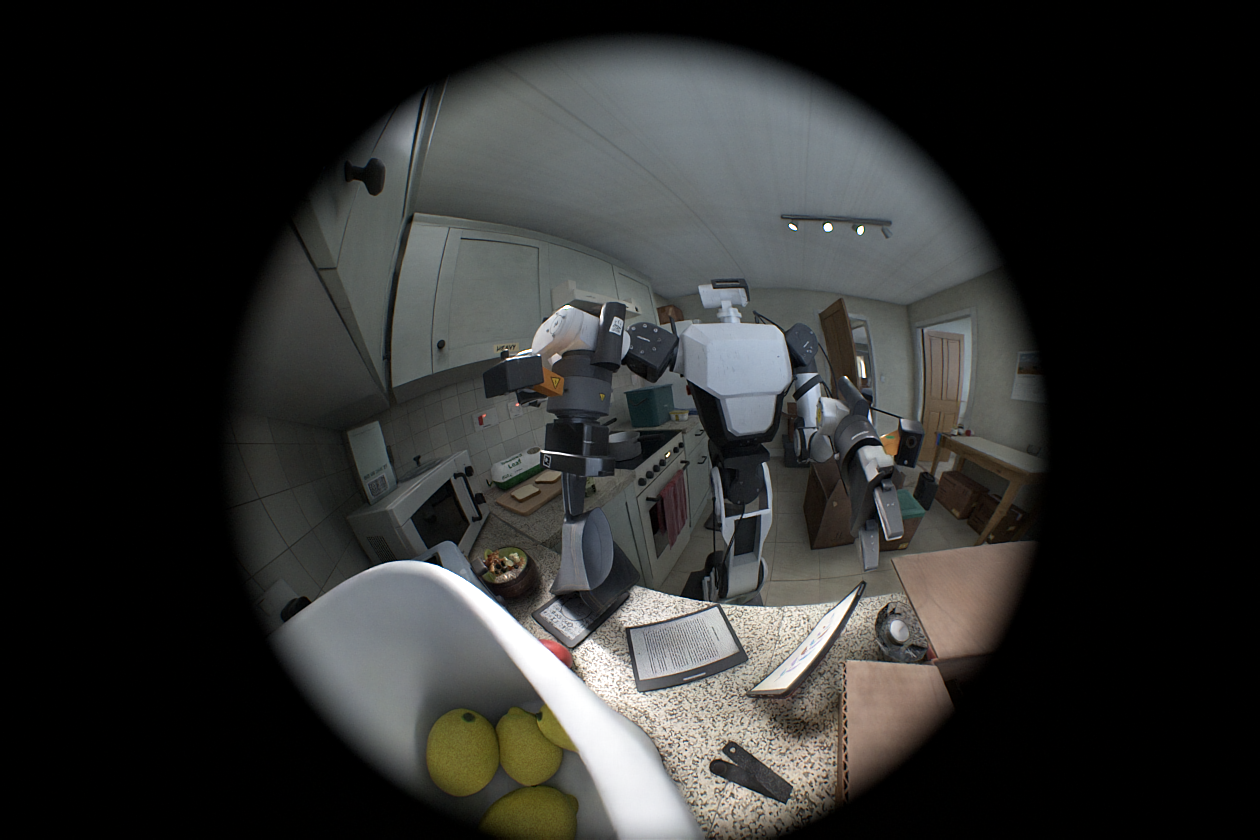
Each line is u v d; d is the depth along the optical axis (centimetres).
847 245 43.2
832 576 78.4
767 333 38.2
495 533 58.1
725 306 41.8
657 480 114.1
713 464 70.7
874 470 11.2
